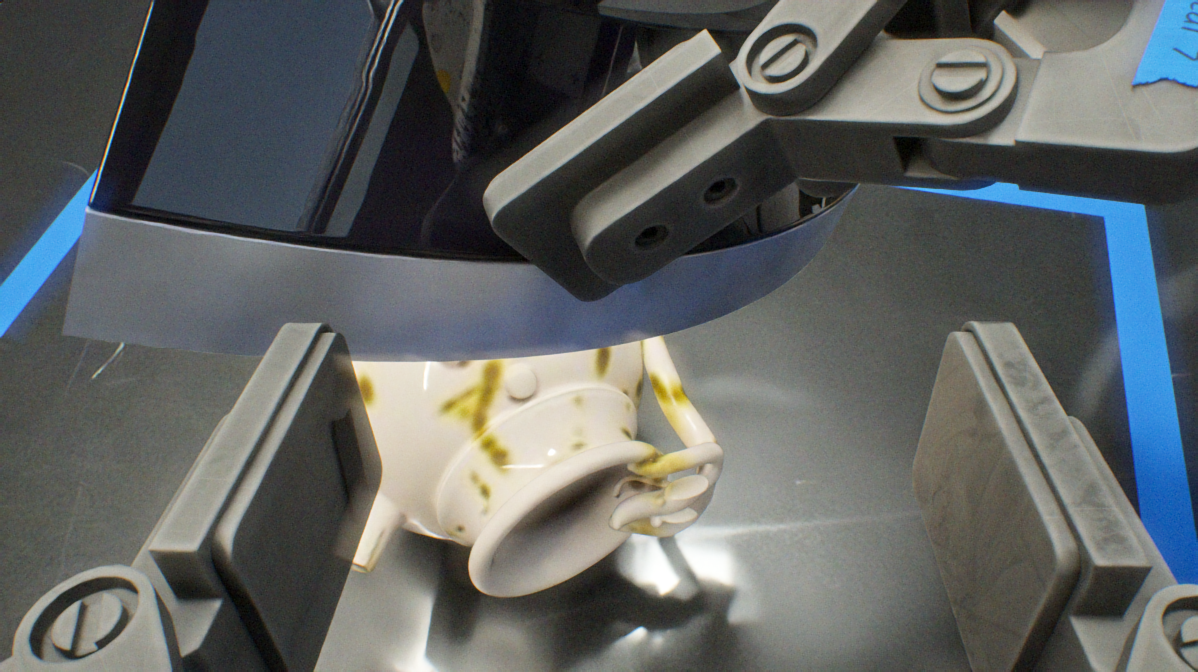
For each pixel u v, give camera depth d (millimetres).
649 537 416
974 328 104
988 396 95
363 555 325
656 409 458
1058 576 79
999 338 102
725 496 427
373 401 314
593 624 393
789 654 382
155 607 79
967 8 115
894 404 454
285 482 95
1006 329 103
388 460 319
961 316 486
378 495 332
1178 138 86
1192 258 504
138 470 448
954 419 106
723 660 381
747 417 453
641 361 369
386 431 314
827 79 104
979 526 97
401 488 325
